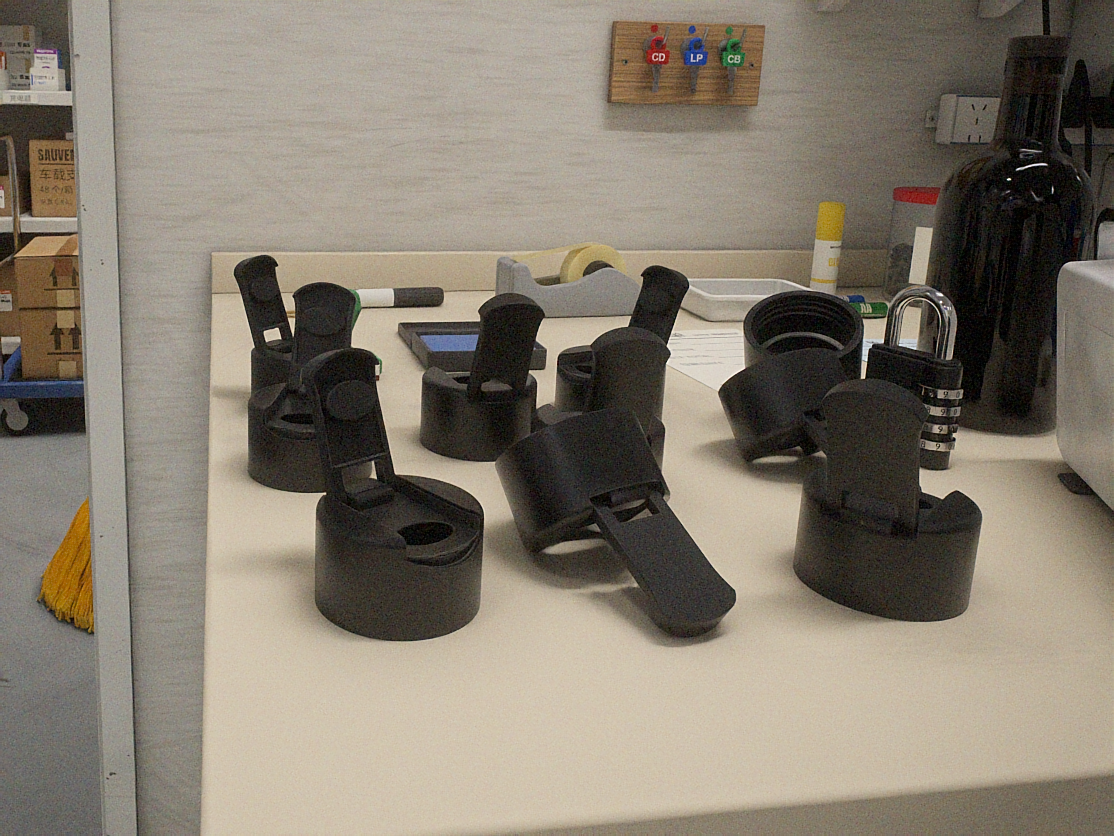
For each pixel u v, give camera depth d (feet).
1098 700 1.090
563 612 1.255
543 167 3.302
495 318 1.675
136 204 3.129
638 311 2.069
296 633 1.194
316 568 1.251
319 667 1.124
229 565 1.362
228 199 3.169
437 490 1.304
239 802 0.908
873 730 1.030
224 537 1.447
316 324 1.768
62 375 9.445
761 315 1.996
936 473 1.754
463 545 1.200
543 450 1.332
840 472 1.265
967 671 1.141
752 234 3.466
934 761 0.983
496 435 1.758
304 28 3.093
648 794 0.929
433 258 3.264
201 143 3.120
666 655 1.162
